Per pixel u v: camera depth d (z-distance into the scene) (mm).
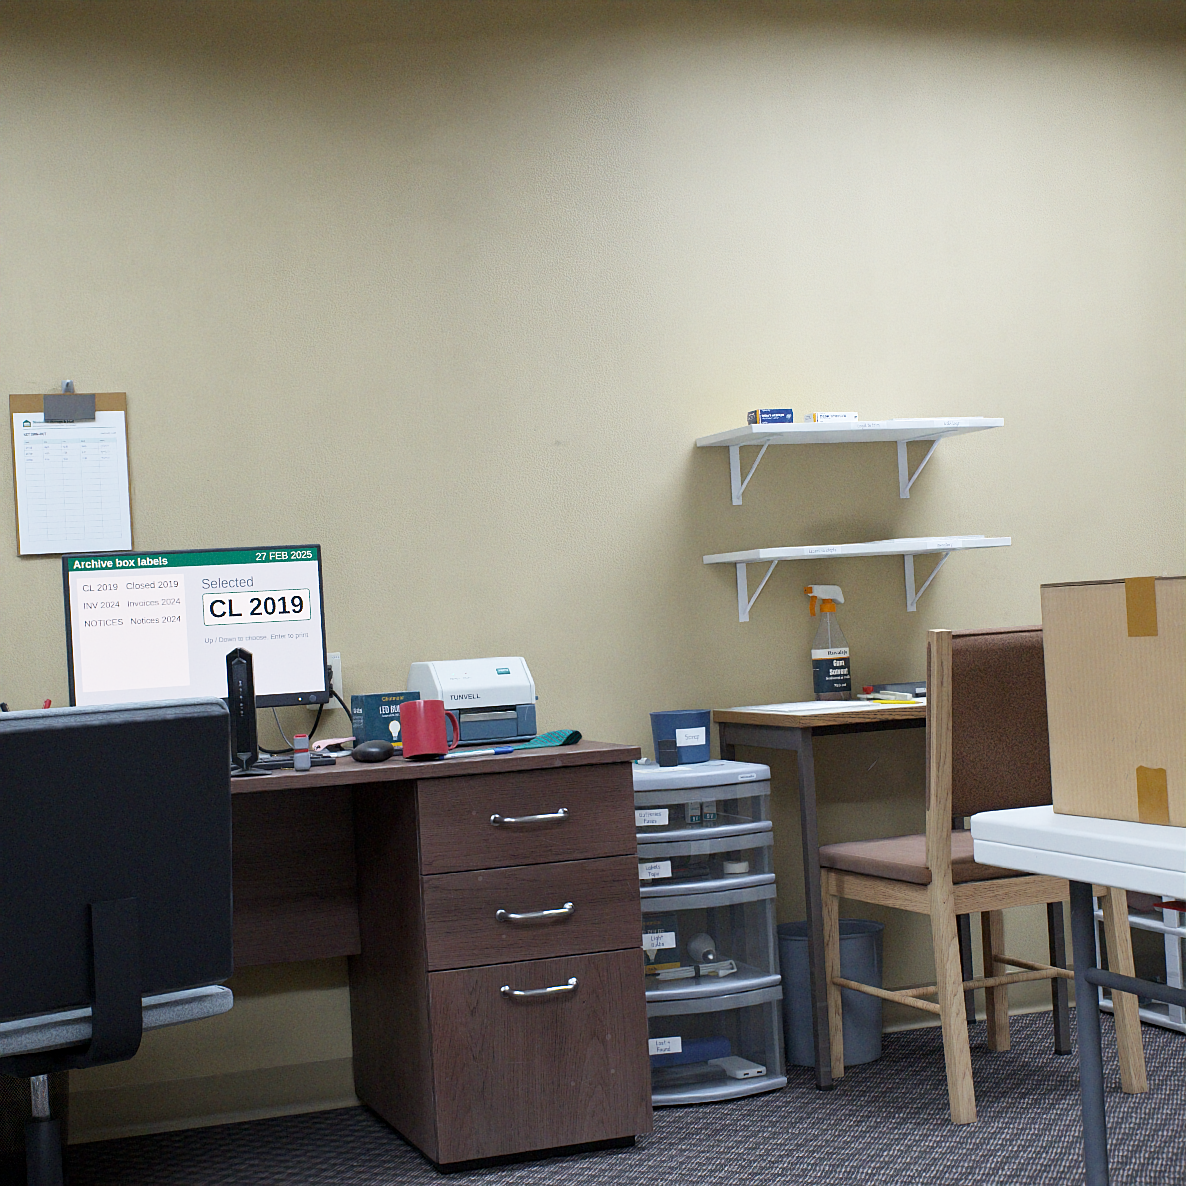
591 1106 3753
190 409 4216
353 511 4325
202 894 3022
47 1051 3008
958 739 3880
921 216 4799
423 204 4395
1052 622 2232
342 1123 4132
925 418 4455
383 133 4370
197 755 3007
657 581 4550
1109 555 4944
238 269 4258
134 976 2936
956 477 4810
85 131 4161
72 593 3903
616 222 4542
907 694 4470
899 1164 3597
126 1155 3971
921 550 4490
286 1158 3881
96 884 2913
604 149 4537
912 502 4769
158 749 2966
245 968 4221
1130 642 2110
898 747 4739
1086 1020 2262
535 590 4455
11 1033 2891
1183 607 2030
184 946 3007
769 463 4650
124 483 4158
